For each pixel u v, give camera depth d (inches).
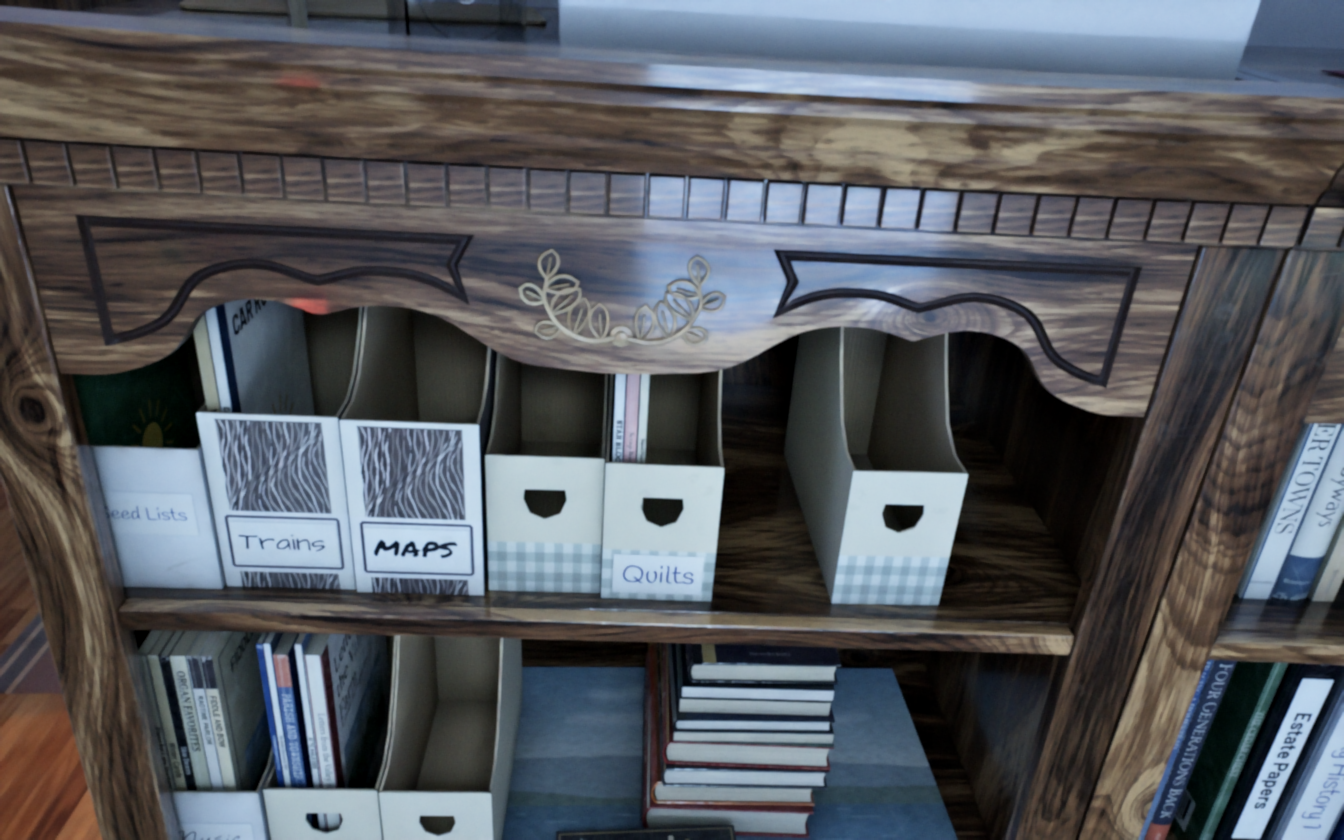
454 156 22.91
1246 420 27.08
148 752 31.75
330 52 20.79
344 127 22.35
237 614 29.44
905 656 49.80
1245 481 27.98
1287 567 32.53
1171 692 31.56
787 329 25.65
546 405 38.72
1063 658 31.37
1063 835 34.49
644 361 25.97
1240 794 37.79
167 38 20.61
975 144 22.67
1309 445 30.28
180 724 33.21
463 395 38.14
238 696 34.37
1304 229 24.46
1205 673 35.43
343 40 21.35
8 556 122.42
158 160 22.94
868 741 44.49
